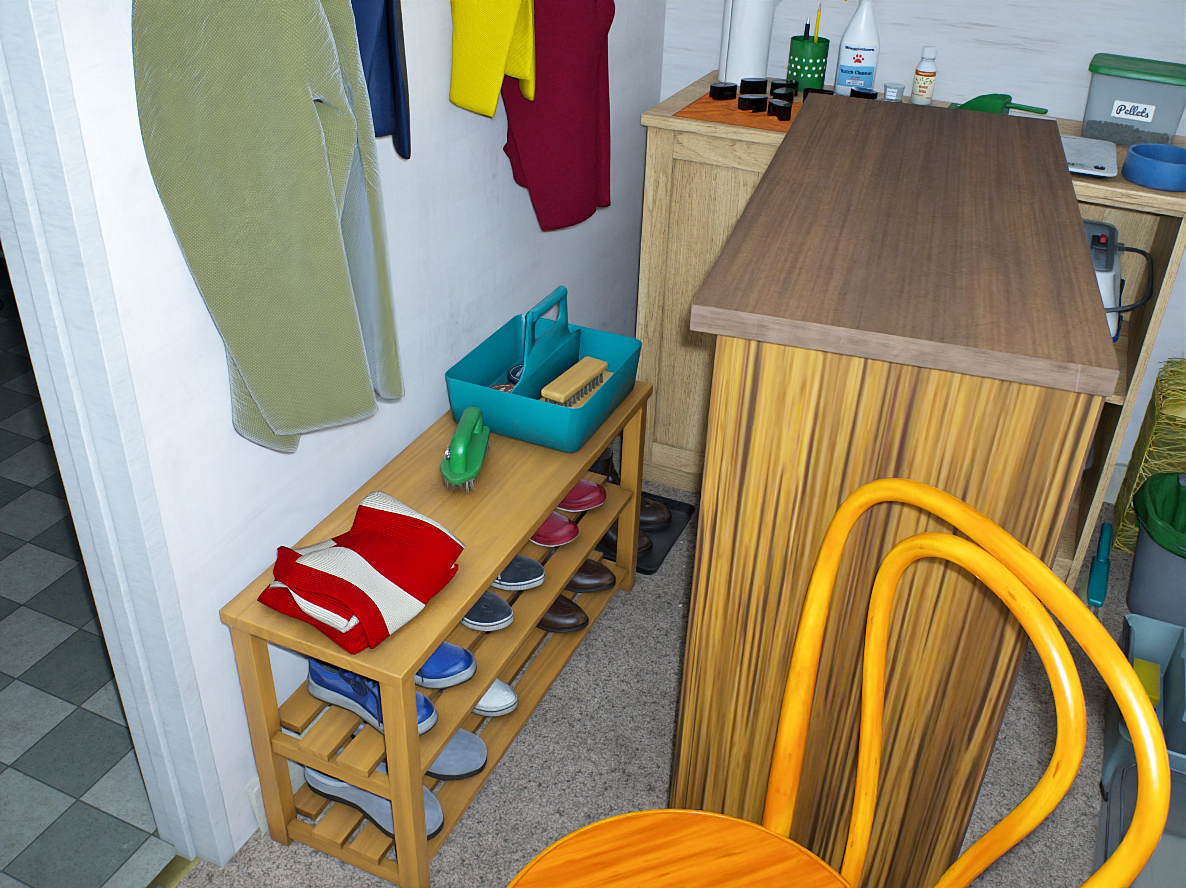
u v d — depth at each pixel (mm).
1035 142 1551
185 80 1141
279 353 1290
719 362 1074
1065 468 1023
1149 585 2106
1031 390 995
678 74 2488
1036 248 1187
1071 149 1923
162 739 1488
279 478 1516
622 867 1107
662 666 2018
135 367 1213
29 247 1116
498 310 2022
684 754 1358
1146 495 2081
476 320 1951
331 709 1566
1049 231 1235
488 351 1924
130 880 1588
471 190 1820
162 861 1619
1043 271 1130
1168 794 730
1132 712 745
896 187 1349
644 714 1913
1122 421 2012
